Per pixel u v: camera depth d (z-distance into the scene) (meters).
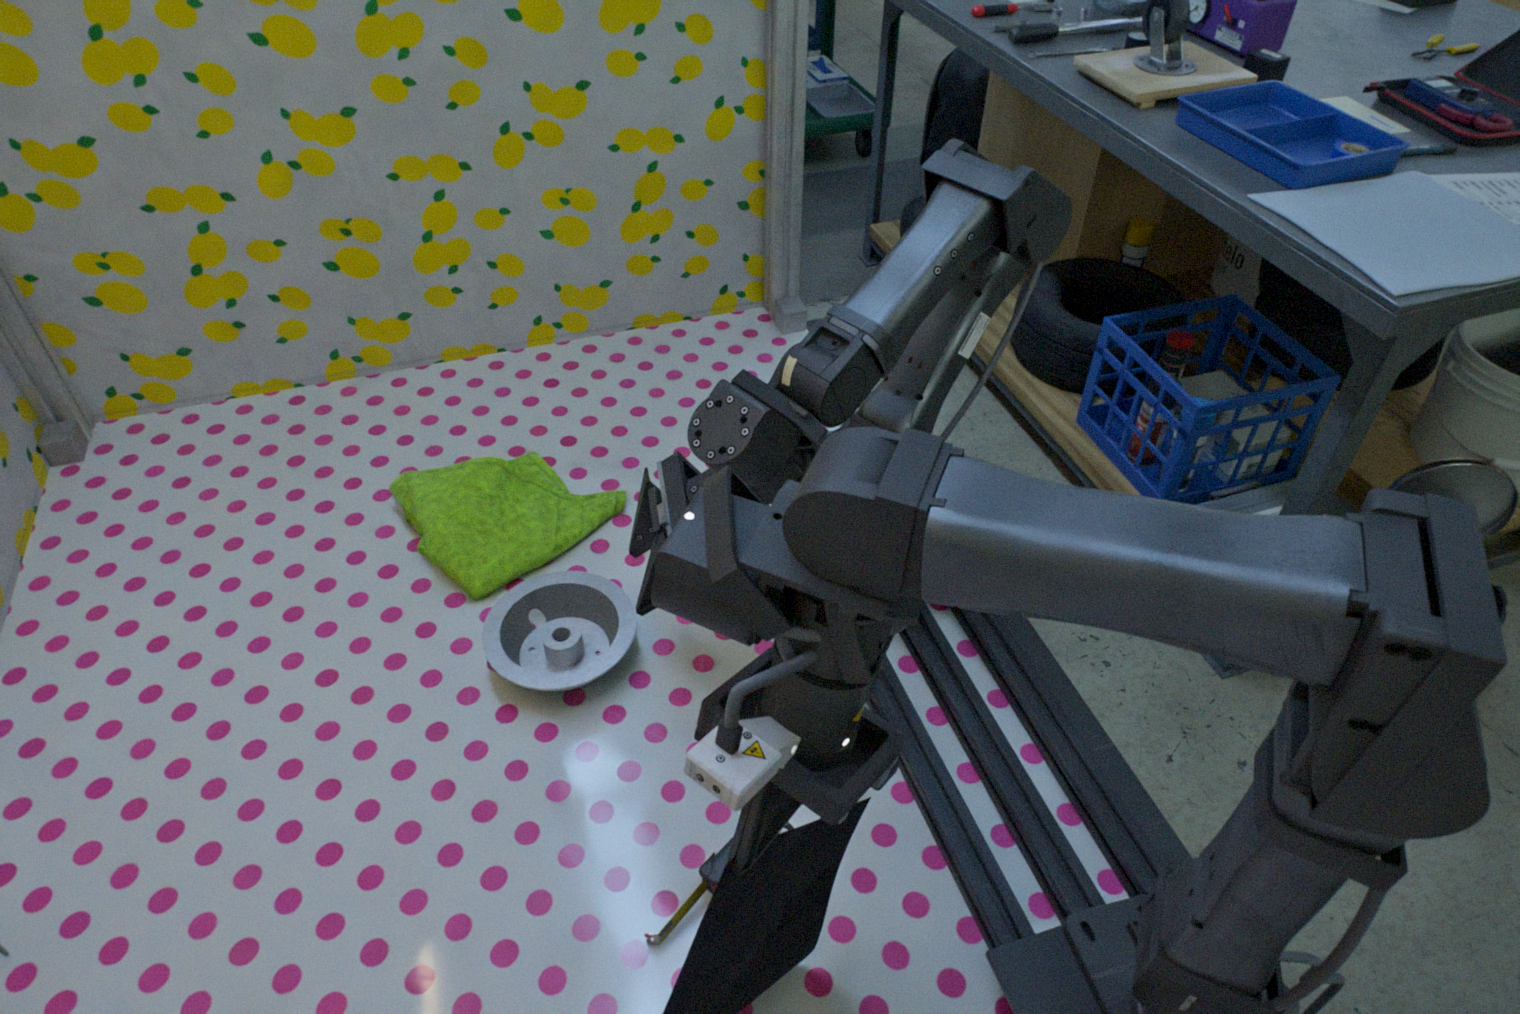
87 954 0.768
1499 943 1.560
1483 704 1.893
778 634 0.507
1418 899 1.612
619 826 0.849
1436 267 1.356
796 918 0.710
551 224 1.272
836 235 3.244
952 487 0.445
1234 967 0.557
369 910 0.794
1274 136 1.638
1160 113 1.758
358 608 1.028
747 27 1.188
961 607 0.457
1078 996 0.713
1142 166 1.690
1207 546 0.410
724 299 1.428
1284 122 1.627
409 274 1.256
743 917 0.654
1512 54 1.812
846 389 0.829
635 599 1.038
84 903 0.798
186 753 0.900
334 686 0.955
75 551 1.087
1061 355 2.323
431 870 0.819
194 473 1.182
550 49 1.134
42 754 0.899
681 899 0.802
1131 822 0.819
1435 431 2.096
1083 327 2.292
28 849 0.832
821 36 3.866
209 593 1.042
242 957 0.767
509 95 1.153
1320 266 1.395
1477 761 0.383
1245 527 0.416
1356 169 1.549
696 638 1.000
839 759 0.564
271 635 1.001
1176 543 0.412
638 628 1.009
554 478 1.170
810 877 0.700
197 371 1.251
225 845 0.835
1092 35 2.060
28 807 0.860
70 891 0.805
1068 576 0.421
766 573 0.488
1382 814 0.420
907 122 3.925
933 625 0.974
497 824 0.850
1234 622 0.404
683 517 0.529
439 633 1.004
